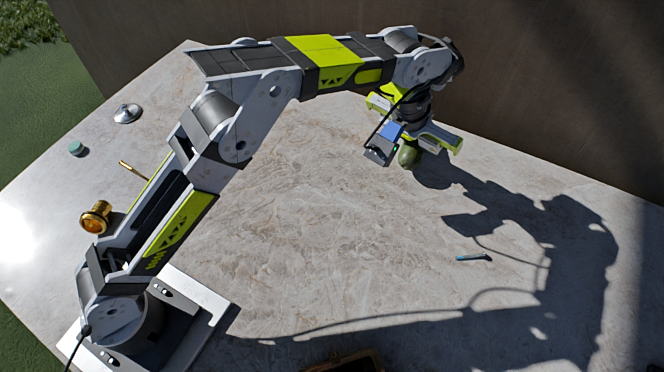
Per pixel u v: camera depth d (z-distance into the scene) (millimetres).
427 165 701
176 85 852
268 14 872
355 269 570
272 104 325
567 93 645
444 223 622
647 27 494
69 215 624
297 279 559
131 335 416
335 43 379
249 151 348
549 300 537
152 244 351
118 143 735
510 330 510
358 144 734
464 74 732
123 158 709
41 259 568
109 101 819
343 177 682
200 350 486
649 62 528
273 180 677
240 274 563
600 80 594
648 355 478
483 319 521
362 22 760
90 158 709
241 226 616
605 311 523
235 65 300
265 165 699
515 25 605
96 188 662
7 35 2415
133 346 435
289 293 546
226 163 344
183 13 1028
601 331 504
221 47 316
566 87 638
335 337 506
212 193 361
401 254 587
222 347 495
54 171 688
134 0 1096
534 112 712
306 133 752
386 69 389
